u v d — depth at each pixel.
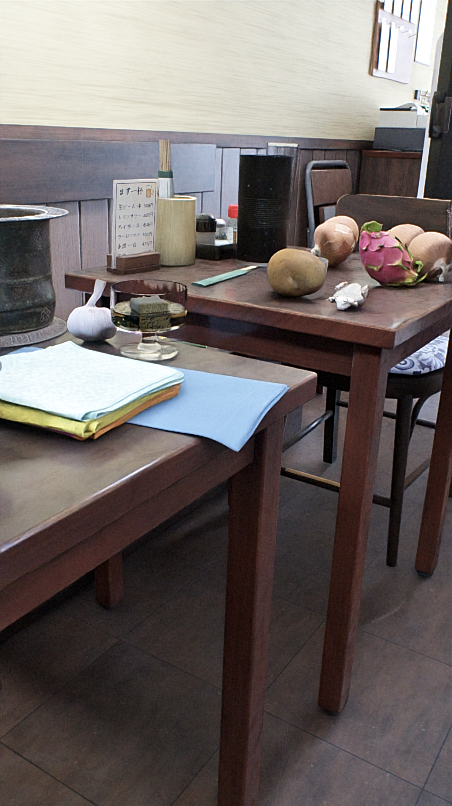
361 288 1.032
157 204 1.295
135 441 0.562
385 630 1.445
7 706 1.219
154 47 1.870
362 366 0.998
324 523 1.843
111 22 1.723
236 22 2.149
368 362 0.992
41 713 1.207
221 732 0.895
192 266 1.329
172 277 1.218
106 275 1.215
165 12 1.876
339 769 1.121
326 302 1.072
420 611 1.508
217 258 1.393
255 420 0.609
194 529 1.792
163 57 1.908
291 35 2.430
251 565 0.789
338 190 2.908
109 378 0.628
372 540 1.772
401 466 1.601
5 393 0.591
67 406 0.567
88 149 1.723
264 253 1.347
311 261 1.061
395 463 1.605
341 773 1.114
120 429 0.584
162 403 0.636
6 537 0.423
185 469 0.564
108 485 0.491
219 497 1.956
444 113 2.010
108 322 0.807
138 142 1.869
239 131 2.292
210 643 1.390
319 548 1.728
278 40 2.368
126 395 0.592
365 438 1.028
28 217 0.770
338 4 2.663
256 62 2.287
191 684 1.284
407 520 1.872
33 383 0.613
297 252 1.067
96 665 1.321
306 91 2.602
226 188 2.301
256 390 0.675
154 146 1.925
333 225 1.330
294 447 2.292
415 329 1.007
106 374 0.638
